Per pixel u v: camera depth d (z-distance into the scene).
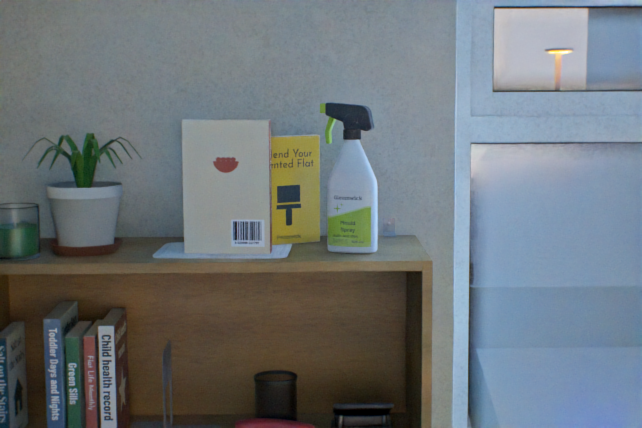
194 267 1.905
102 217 1.972
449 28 2.180
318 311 2.212
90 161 1.982
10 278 2.194
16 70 2.176
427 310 1.919
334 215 1.987
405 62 2.186
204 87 2.186
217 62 2.180
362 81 2.189
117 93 2.185
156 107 2.189
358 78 2.189
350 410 2.112
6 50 2.171
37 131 2.191
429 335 1.925
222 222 1.963
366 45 2.181
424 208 2.222
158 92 2.186
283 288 2.205
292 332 2.216
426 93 2.194
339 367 2.227
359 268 1.909
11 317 2.203
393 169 2.212
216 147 1.948
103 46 2.173
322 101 2.193
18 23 2.165
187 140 1.950
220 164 1.951
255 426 1.988
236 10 2.169
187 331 2.213
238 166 1.948
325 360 2.225
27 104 2.184
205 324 2.212
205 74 2.183
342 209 1.979
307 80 2.187
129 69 2.179
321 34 2.177
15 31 2.167
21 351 2.136
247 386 2.229
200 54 2.178
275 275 2.202
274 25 2.173
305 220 2.086
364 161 1.973
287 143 2.051
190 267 1.904
